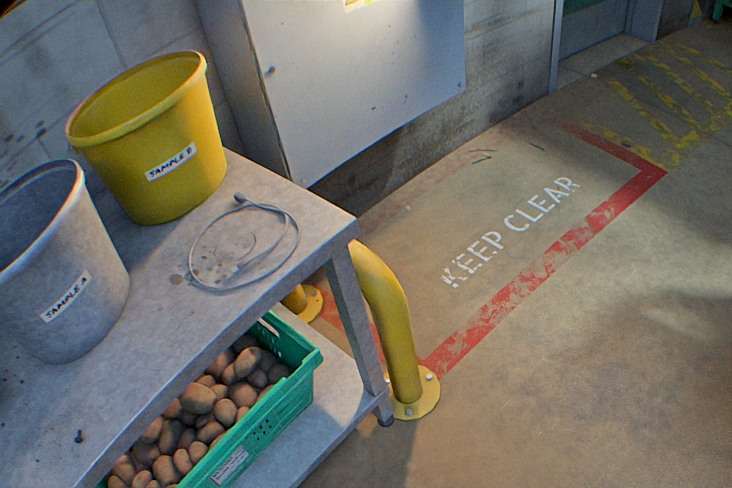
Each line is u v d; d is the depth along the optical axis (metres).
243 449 1.218
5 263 0.697
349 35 1.002
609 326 1.620
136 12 0.717
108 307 0.766
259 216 0.874
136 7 0.708
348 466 1.469
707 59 2.277
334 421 1.337
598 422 1.511
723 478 1.456
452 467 1.467
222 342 0.804
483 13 1.457
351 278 0.993
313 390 1.367
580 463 1.471
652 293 1.667
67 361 0.772
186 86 0.676
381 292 1.135
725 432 1.502
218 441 1.214
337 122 1.186
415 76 1.252
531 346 1.594
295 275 0.841
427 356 1.584
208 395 1.205
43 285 0.617
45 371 0.776
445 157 1.898
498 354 1.585
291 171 1.193
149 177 0.768
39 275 0.600
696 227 1.779
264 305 0.829
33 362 0.785
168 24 0.800
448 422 1.512
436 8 1.106
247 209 0.882
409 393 1.478
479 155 1.900
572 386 1.549
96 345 0.789
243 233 0.860
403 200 1.812
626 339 1.605
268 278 0.821
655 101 2.076
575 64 2.182
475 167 1.874
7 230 0.671
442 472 1.462
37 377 0.773
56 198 0.696
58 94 0.720
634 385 1.551
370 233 1.757
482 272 1.691
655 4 2.075
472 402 1.532
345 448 1.487
